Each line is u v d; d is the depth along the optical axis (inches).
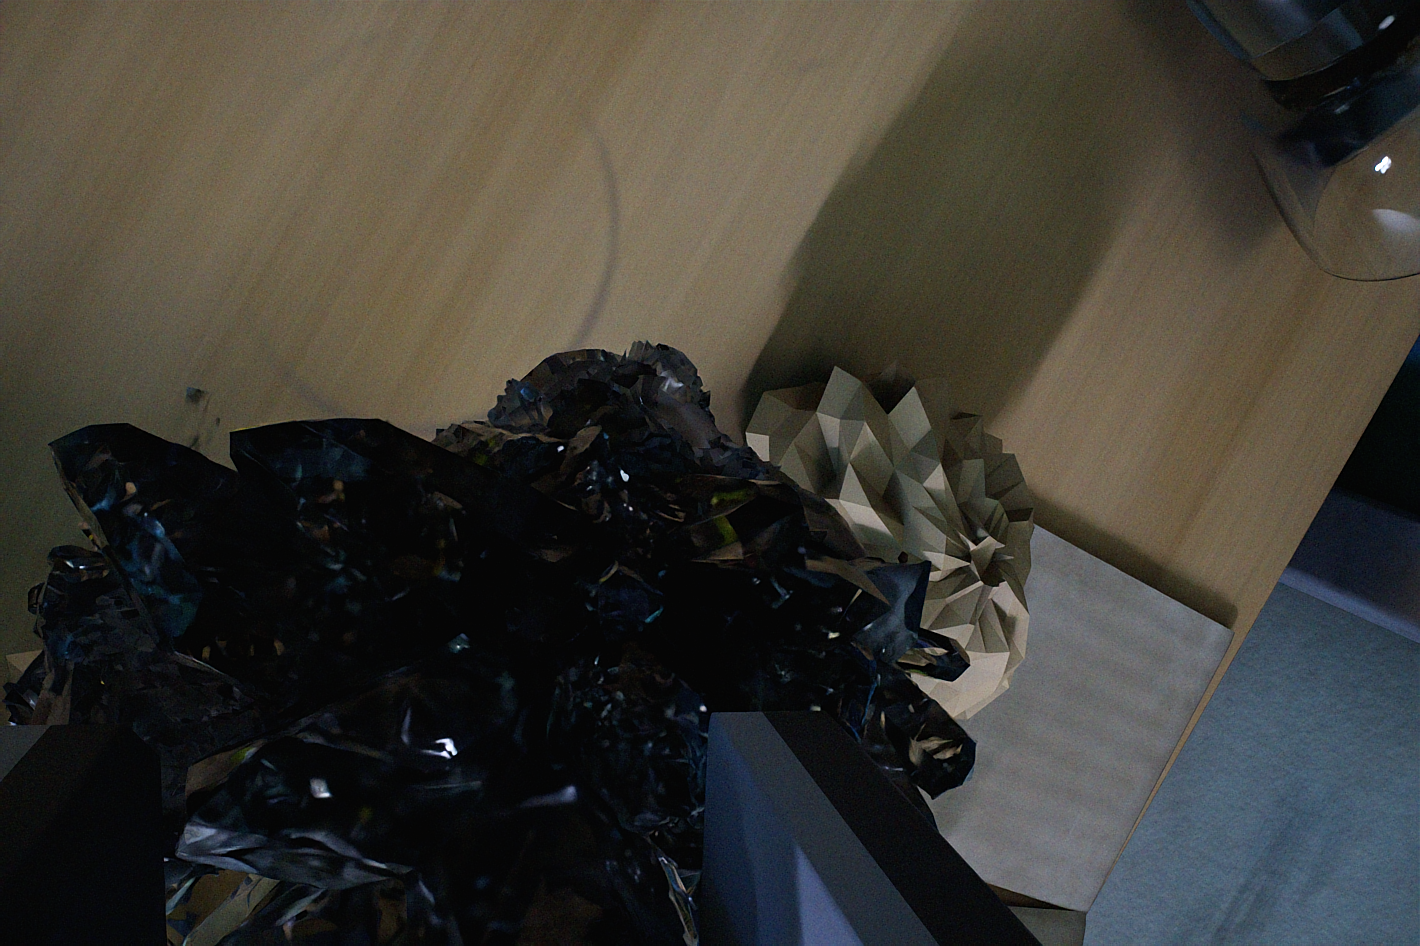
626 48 10.59
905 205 12.14
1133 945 17.67
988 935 2.58
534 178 10.53
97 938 3.04
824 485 10.86
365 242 10.08
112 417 9.60
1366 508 16.72
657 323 11.34
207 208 9.52
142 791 3.50
